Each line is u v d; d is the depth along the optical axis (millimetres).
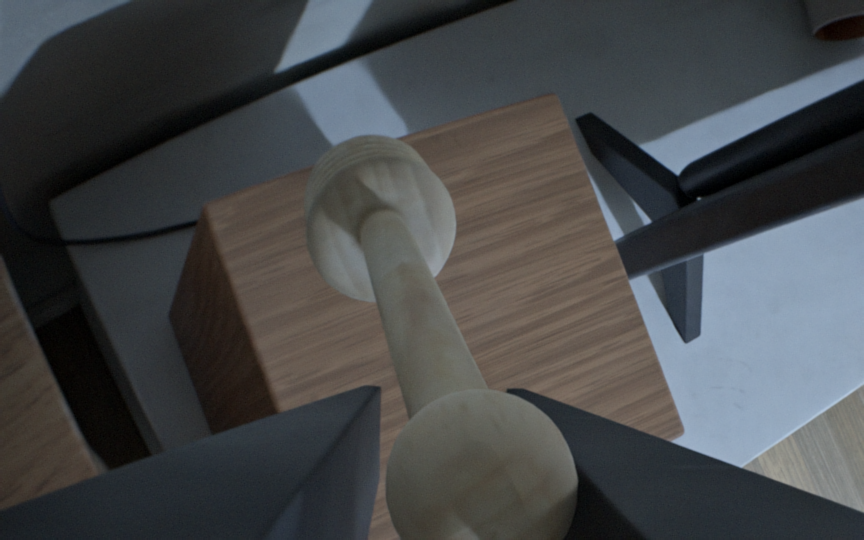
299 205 397
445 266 424
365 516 92
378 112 696
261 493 59
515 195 439
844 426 1435
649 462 72
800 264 852
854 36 880
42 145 533
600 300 455
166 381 629
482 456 62
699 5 819
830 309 865
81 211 603
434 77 715
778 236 843
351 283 138
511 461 62
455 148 427
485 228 433
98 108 535
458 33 724
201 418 639
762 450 829
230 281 385
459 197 428
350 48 713
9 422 335
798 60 862
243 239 387
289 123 667
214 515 54
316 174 147
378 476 99
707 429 806
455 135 427
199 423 638
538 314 442
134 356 619
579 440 77
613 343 458
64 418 345
